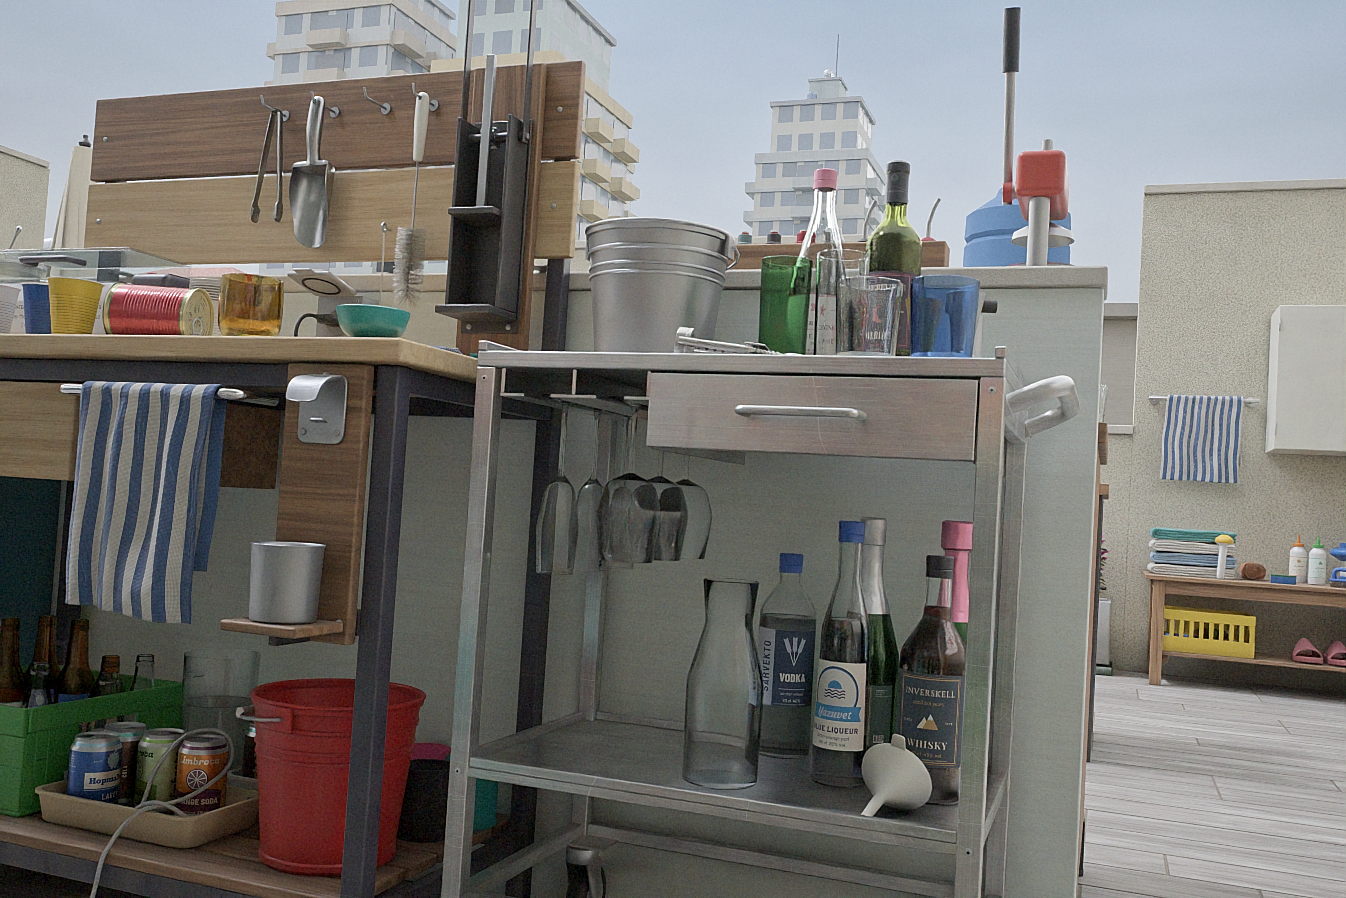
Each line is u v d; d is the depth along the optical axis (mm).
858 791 1410
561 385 1581
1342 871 2279
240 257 2015
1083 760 1760
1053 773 1558
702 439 1329
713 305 1602
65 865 1534
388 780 1503
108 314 1615
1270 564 5125
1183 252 5322
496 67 1838
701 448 1330
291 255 1977
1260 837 2498
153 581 1395
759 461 1725
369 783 1377
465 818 1410
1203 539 4920
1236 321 5229
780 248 1759
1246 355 5206
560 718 1689
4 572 2085
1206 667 5189
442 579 1900
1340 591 4627
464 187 1803
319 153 1915
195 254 2049
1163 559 4975
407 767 1548
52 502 2173
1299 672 5061
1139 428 5343
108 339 1515
